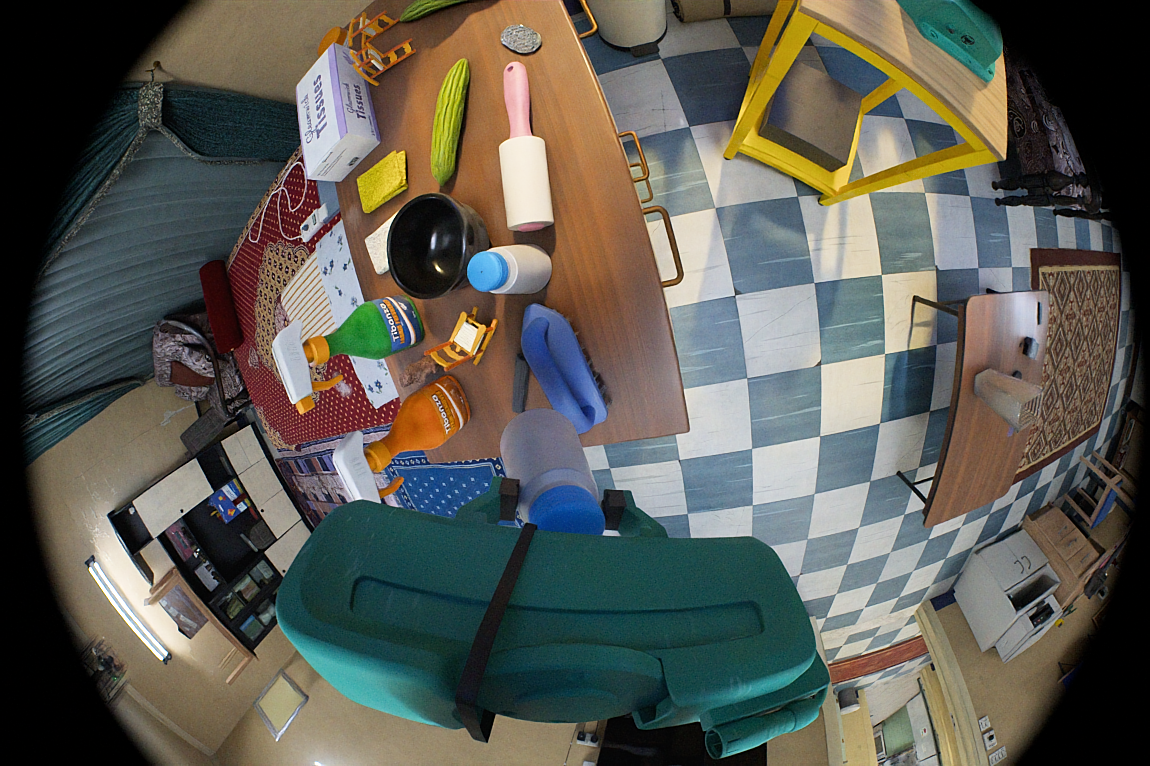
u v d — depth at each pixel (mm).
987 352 480
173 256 650
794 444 1114
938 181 533
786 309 939
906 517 1078
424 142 322
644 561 115
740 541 130
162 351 961
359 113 281
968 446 598
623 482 1375
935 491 697
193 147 304
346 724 1433
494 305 399
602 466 1367
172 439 1512
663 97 744
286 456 2271
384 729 1460
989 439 554
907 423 933
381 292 433
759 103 417
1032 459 665
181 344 1045
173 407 1555
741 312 987
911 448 960
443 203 299
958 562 1057
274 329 1030
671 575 109
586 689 67
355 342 327
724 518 1329
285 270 884
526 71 260
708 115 738
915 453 961
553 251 355
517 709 75
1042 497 659
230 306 1040
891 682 1763
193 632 1014
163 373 1194
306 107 251
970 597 905
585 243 343
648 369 385
